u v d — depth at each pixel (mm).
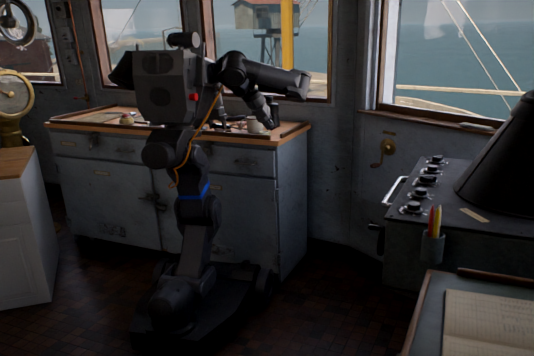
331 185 2664
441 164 1557
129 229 2846
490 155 1213
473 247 1091
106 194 2814
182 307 1890
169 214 2670
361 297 2406
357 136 2460
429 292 950
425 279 968
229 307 2081
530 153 1117
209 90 1863
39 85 3640
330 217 2743
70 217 3025
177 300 1881
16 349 2083
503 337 794
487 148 1247
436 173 1467
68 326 2234
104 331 2190
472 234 1081
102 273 2710
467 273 1000
